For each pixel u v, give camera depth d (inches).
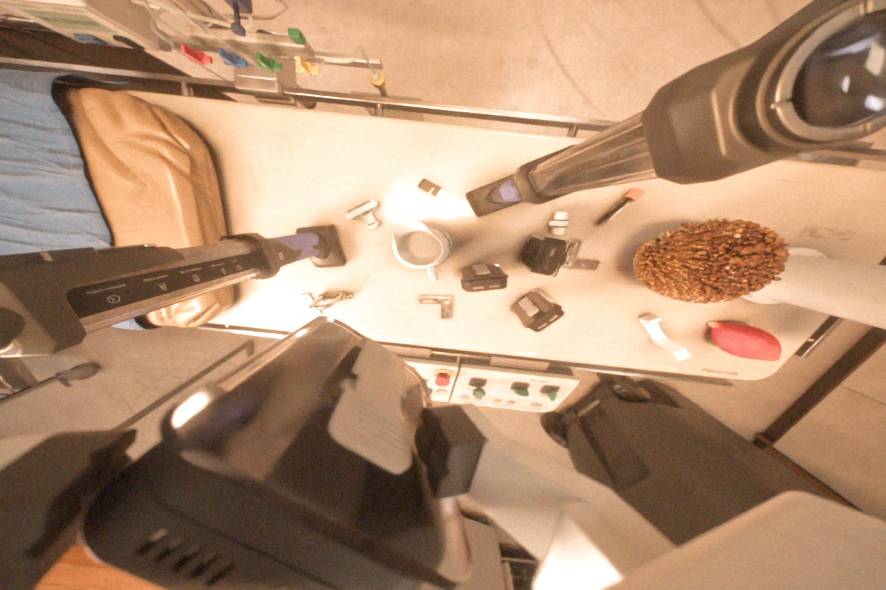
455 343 19.82
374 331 19.72
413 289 18.12
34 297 4.44
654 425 42.40
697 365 19.60
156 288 6.43
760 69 2.33
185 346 61.08
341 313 19.20
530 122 14.91
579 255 16.58
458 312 18.70
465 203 15.62
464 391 21.77
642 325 18.43
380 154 14.75
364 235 16.71
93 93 12.12
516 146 14.27
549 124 14.90
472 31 35.71
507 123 39.90
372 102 14.45
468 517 85.11
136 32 11.94
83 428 75.53
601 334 18.89
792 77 2.23
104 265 5.42
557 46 35.94
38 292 4.49
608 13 34.33
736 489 31.57
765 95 2.35
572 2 34.07
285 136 14.60
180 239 14.33
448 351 21.45
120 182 13.21
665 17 34.23
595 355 19.67
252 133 14.62
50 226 14.10
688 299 13.60
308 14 35.79
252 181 15.68
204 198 14.66
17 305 4.28
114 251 5.91
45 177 12.96
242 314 19.66
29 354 4.52
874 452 46.81
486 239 16.45
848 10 2.05
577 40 35.58
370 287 18.22
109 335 60.80
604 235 16.00
